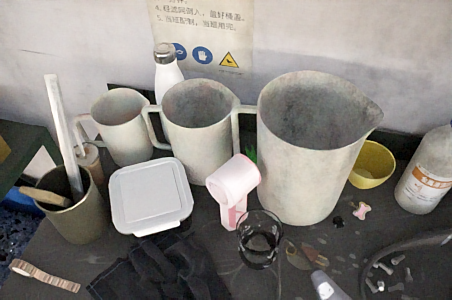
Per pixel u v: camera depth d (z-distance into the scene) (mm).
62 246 722
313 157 558
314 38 680
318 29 664
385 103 747
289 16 659
